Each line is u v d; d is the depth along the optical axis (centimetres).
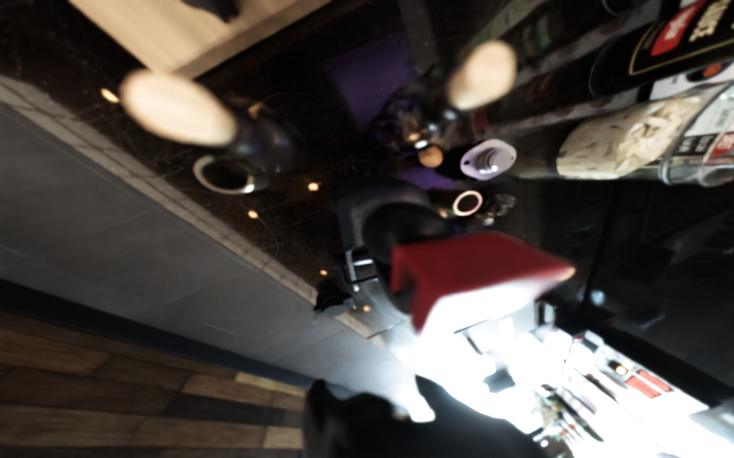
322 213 15.2
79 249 70.8
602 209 25.1
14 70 8.2
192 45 8.2
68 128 9.4
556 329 47.0
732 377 26.6
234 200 13.1
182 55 8.3
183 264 83.8
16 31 7.7
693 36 10.7
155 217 71.8
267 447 105.7
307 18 9.6
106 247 72.7
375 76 11.5
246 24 8.4
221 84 10.0
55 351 69.6
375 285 21.3
